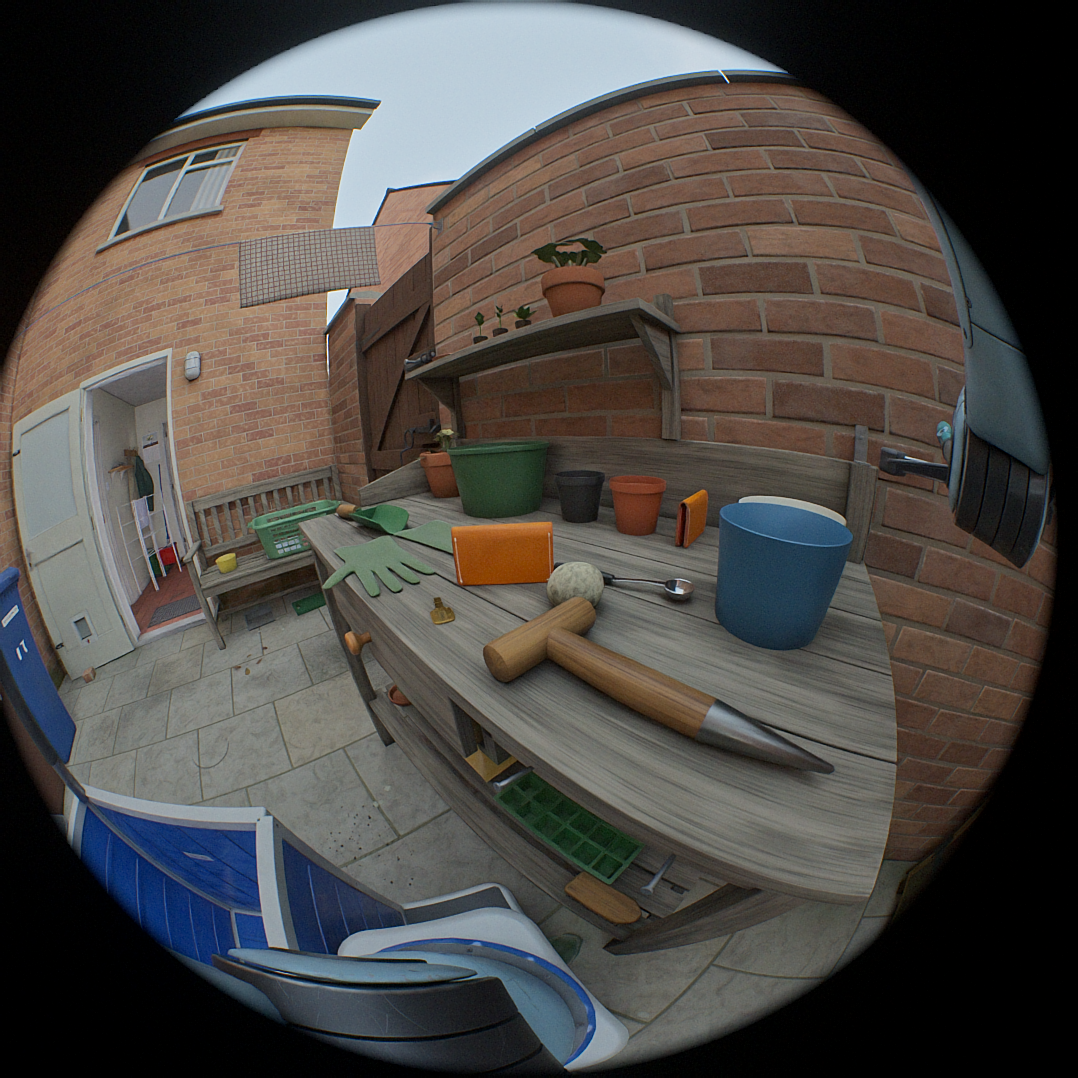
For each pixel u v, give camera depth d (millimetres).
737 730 140
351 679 1392
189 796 559
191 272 1046
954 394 140
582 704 211
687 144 268
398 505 872
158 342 1092
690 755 155
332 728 1092
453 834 714
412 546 546
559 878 433
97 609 1000
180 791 556
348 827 688
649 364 573
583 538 531
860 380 292
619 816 133
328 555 528
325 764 916
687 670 227
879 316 214
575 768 161
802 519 272
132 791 390
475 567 389
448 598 370
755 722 141
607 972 255
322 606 2073
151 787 481
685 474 562
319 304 1898
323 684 1341
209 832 173
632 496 500
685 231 401
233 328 1503
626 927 294
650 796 135
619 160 390
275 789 755
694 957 227
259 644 1605
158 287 884
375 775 905
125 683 948
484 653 240
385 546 535
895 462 118
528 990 61
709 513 546
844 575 314
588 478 570
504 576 392
